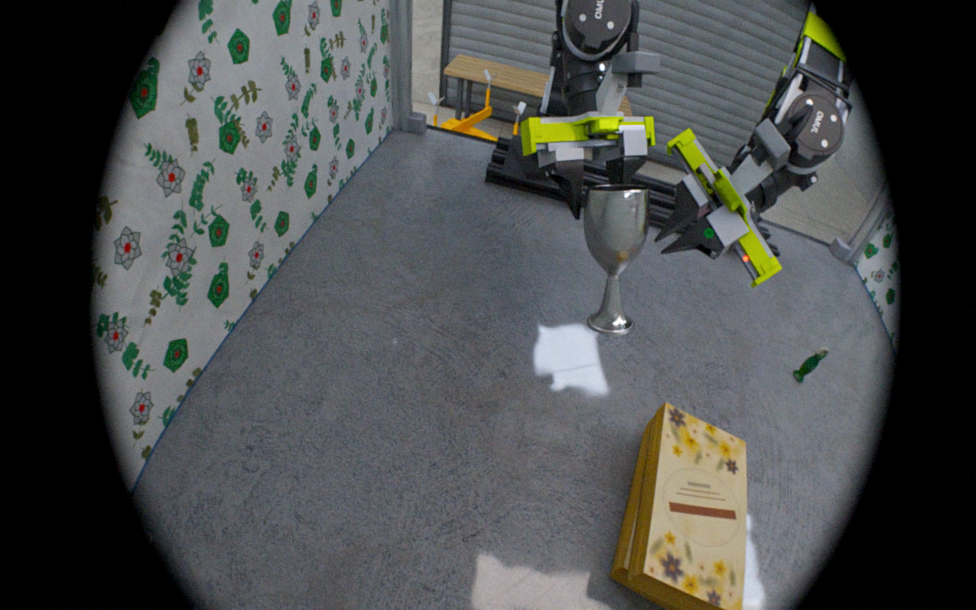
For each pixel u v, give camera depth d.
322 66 0.561
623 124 0.432
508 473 0.423
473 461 0.427
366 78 0.717
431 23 2.738
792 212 2.990
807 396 0.557
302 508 0.365
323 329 0.511
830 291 0.765
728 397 0.536
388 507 0.381
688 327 0.619
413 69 2.995
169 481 0.348
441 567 0.352
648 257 0.728
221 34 0.352
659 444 0.387
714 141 2.900
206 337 0.435
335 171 0.683
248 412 0.418
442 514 0.385
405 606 0.325
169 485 0.346
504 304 0.591
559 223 0.756
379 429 0.434
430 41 2.827
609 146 0.443
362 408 0.447
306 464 0.394
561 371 0.525
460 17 2.727
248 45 0.397
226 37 0.360
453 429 0.448
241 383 0.439
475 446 0.438
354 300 0.552
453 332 0.541
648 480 0.374
